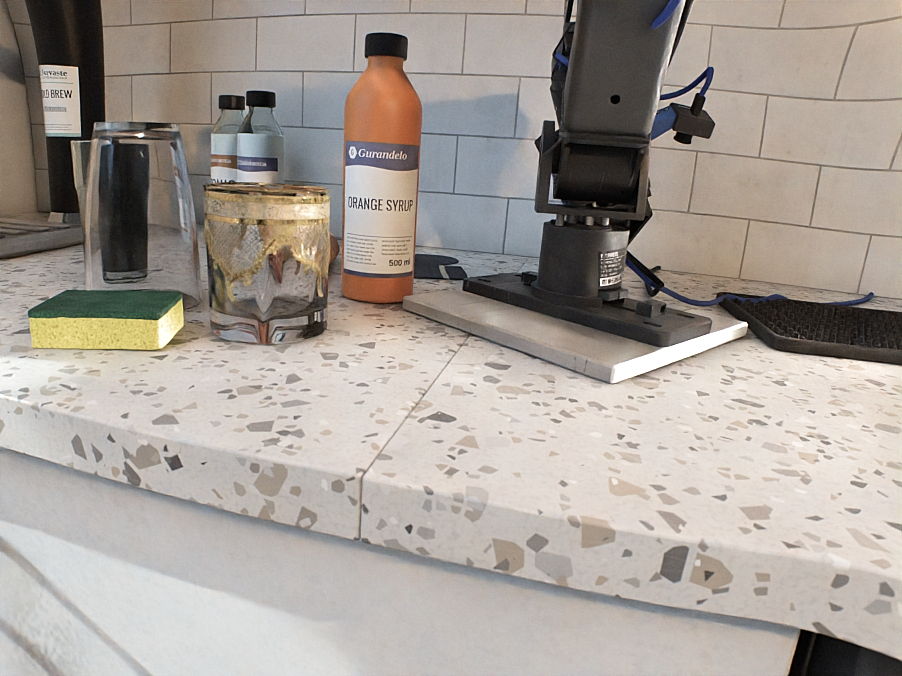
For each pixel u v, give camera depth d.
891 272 0.682
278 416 0.273
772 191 0.697
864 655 0.206
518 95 0.745
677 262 0.748
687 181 0.720
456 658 0.264
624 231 0.428
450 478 0.229
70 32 0.679
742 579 0.198
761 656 0.226
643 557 0.205
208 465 0.245
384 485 0.225
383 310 0.472
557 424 0.283
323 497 0.234
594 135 0.397
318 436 0.256
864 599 0.188
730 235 0.723
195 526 0.285
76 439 0.263
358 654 0.279
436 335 0.414
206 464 0.245
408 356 0.366
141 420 0.259
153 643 0.320
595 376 0.346
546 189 0.430
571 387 0.332
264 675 0.301
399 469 0.233
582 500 0.220
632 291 0.610
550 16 0.711
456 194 0.798
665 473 0.243
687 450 0.265
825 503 0.223
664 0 0.319
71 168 0.722
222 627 0.299
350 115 0.458
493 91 0.752
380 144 0.453
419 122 0.469
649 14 0.329
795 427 0.295
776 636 0.222
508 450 0.254
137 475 0.258
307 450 0.243
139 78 0.875
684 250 0.742
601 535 0.207
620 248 0.429
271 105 0.677
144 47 0.860
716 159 0.705
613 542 0.206
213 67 0.840
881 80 0.638
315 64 0.801
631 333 0.391
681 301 0.550
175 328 0.378
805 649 0.242
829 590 0.190
